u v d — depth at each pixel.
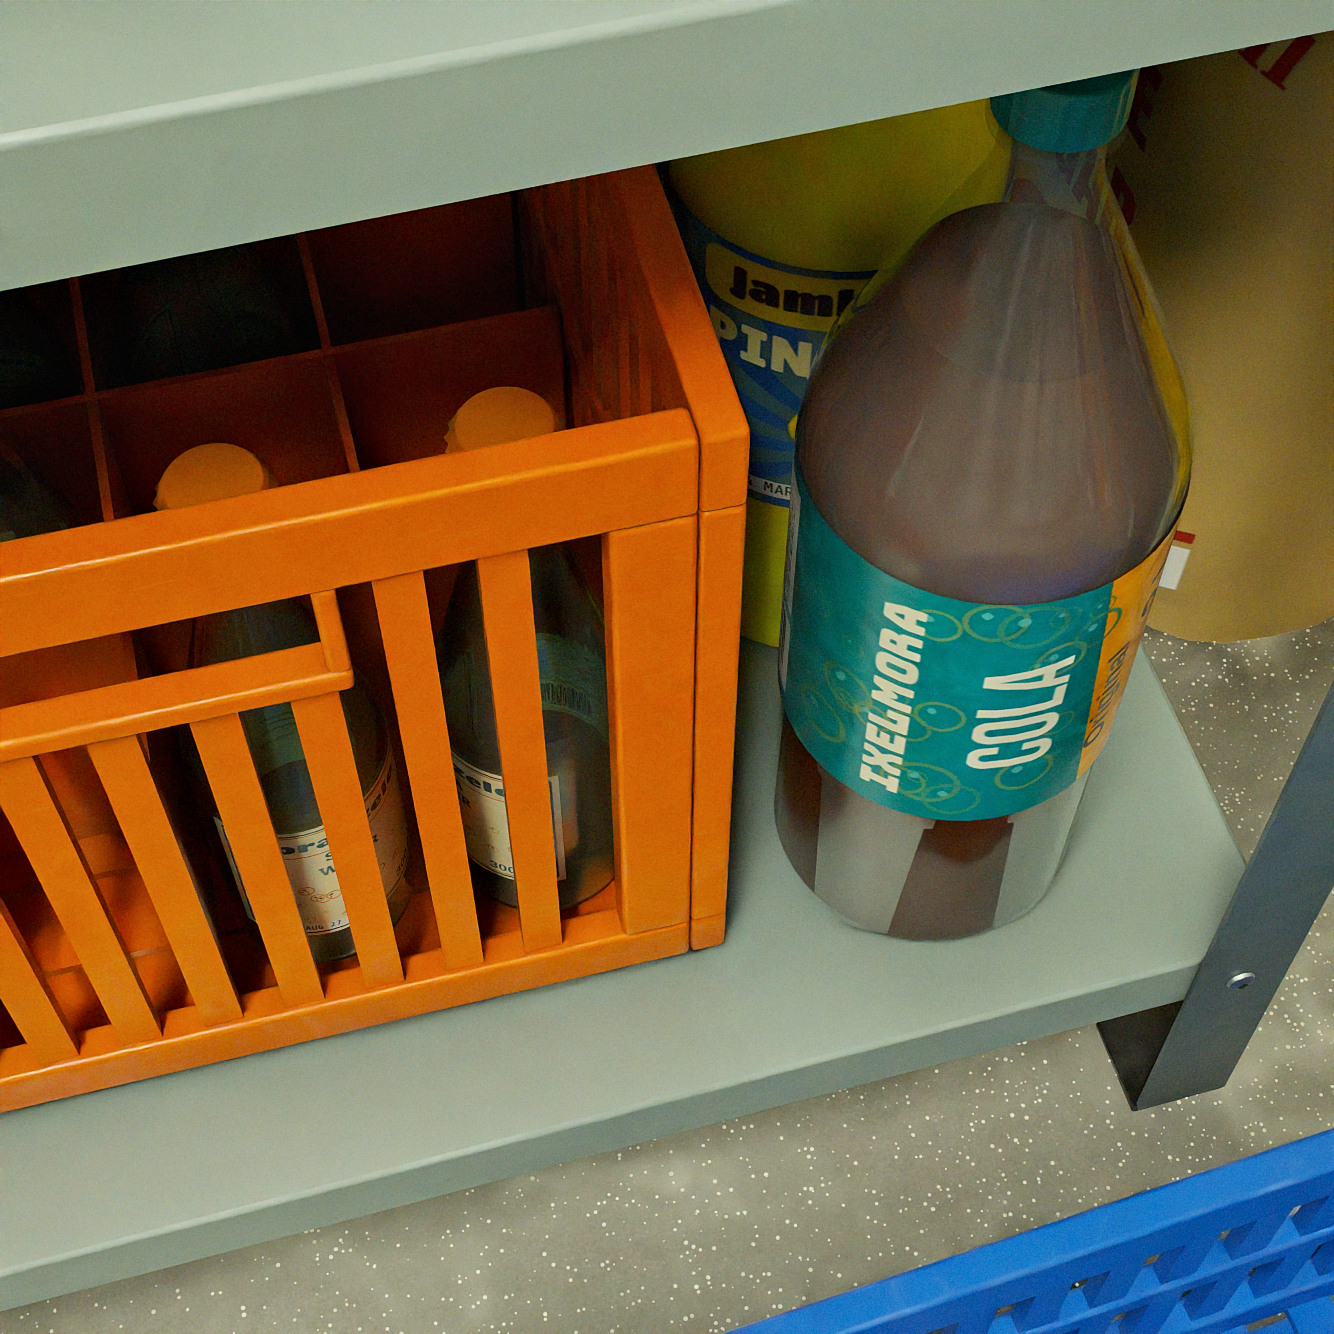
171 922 0.618
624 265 0.550
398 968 0.676
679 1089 0.696
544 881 0.654
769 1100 0.717
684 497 0.511
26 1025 0.646
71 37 0.333
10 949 0.608
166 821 0.574
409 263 0.776
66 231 0.337
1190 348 0.805
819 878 0.714
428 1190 0.700
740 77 0.349
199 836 0.711
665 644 0.560
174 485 0.543
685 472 0.503
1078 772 0.650
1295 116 0.705
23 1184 0.679
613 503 0.506
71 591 0.482
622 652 0.558
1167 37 0.368
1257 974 0.734
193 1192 0.677
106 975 0.633
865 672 0.600
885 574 0.560
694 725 0.599
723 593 0.547
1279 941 0.714
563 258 0.683
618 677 0.568
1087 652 0.584
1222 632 0.928
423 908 0.723
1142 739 0.768
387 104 0.334
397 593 0.518
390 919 0.649
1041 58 0.364
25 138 0.322
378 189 0.348
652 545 0.523
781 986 0.716
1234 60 0.715
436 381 0.711
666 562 0.530
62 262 0.342
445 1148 0.685
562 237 0.675
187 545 0.480
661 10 0.337
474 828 0.678
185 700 0.531
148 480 0.715
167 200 0.338
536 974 0.697
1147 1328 0.732
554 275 0.699
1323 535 0.880
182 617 0.500
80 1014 0.697
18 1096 0.675
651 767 0.609
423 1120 0.690
